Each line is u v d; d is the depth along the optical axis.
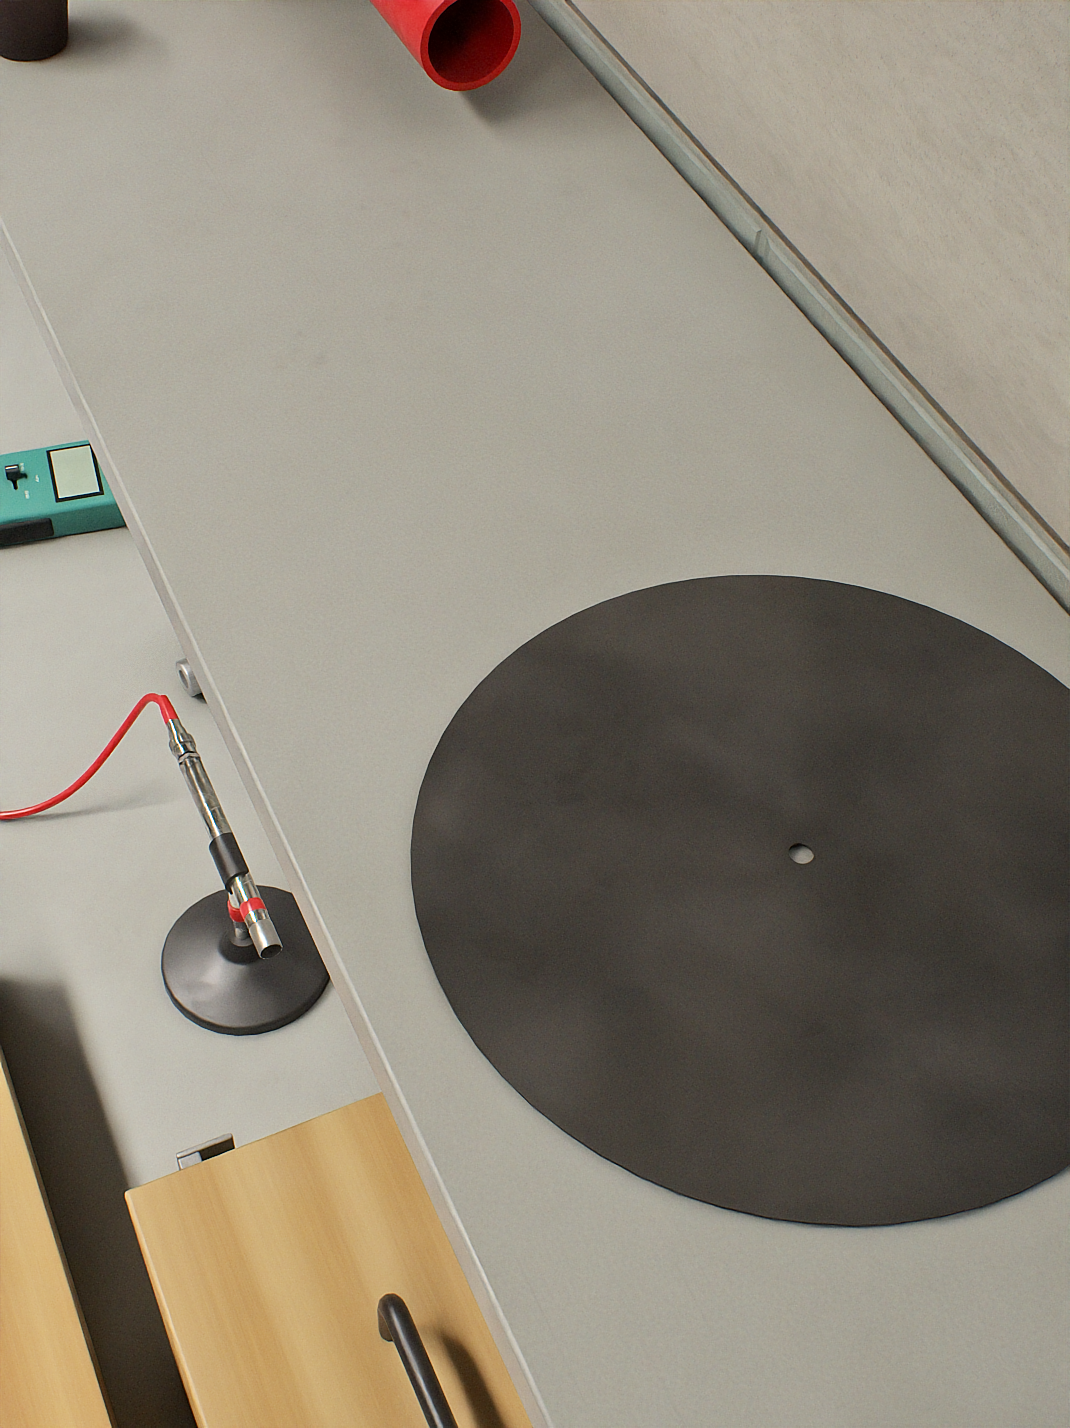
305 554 0.520
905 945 0.438
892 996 0.429
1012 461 0.553
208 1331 0.705
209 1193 0.742
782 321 0.601
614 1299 0.380
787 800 0.466
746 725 0.482
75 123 0.661
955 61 0.519
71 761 1.137
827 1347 0.375
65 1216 0.940
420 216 0.632
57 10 0.677
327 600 0.509
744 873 0.451
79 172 0.641
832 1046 0.419
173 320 0.588
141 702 1.059
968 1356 0.375
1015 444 0.549
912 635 0.507
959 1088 0.413
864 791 0.469
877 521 0.540
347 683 0.489
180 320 0.588
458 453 0.552
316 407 0.563
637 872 0.449
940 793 0.470
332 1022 1.022
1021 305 0.525
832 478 0.551
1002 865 0.455
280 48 0.701
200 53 0.696
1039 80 0.488
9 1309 0.821
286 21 0.715
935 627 0.509
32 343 1.405
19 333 1.412
